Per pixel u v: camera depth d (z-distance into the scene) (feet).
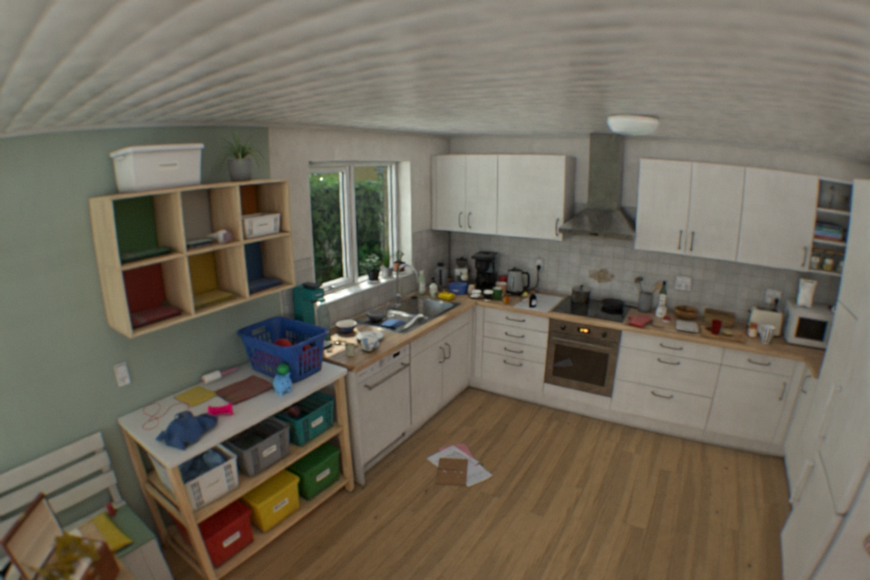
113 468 6.547
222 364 8.391
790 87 3.285
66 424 5.804
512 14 2.553
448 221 13.772
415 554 7.664
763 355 8.986
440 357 11.854
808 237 8.387
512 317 12.540
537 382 12.584
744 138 8.341
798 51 2.271
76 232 5.683
